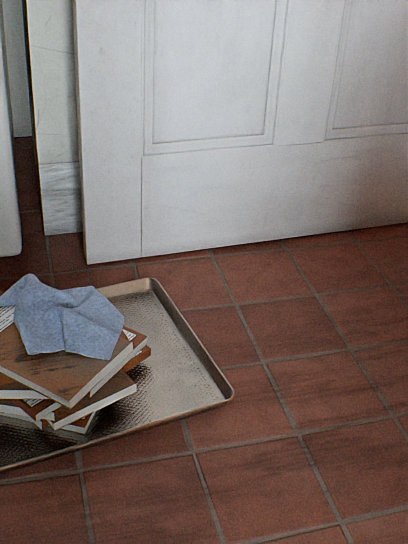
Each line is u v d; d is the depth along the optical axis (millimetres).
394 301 1269
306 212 1395
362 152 1355
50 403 915
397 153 1384
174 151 1229
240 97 1220
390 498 900
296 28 1167
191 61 1154
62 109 1277
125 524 849
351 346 1158
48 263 1315
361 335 1182
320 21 1173
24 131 1778
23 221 1437
